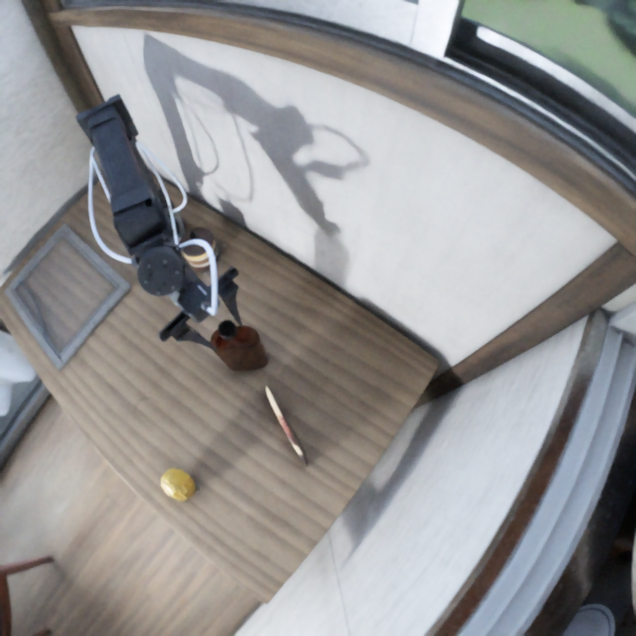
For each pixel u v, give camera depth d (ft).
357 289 2.608
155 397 2.420
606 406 1.042
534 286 1.412
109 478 4.164
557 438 1.024
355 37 0.989
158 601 3.585
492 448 1.426
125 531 3.915
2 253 2.780
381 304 2.552
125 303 2.687
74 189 3.199
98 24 1.506
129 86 2.103
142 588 3.636
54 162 2.774
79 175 3.147
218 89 1.642
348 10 0.914
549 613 0.799
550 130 0.843
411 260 1.898
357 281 2.508
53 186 2.934
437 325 2.265
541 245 1.218
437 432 2.448
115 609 3.475
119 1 1.339
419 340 2.610
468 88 0.903
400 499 2.152
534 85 0.937
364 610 1.340
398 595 1.199
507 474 1.152
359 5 0.876
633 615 1.261
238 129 1.863
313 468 2.269
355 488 2.222
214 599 3.649
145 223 1.445
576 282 1.176
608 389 1.041
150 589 3.641
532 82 0.935
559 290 1.302
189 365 2.511
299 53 1.119
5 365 3.286
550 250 1.203
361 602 1.438
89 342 2.561
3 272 2.904
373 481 3.321
